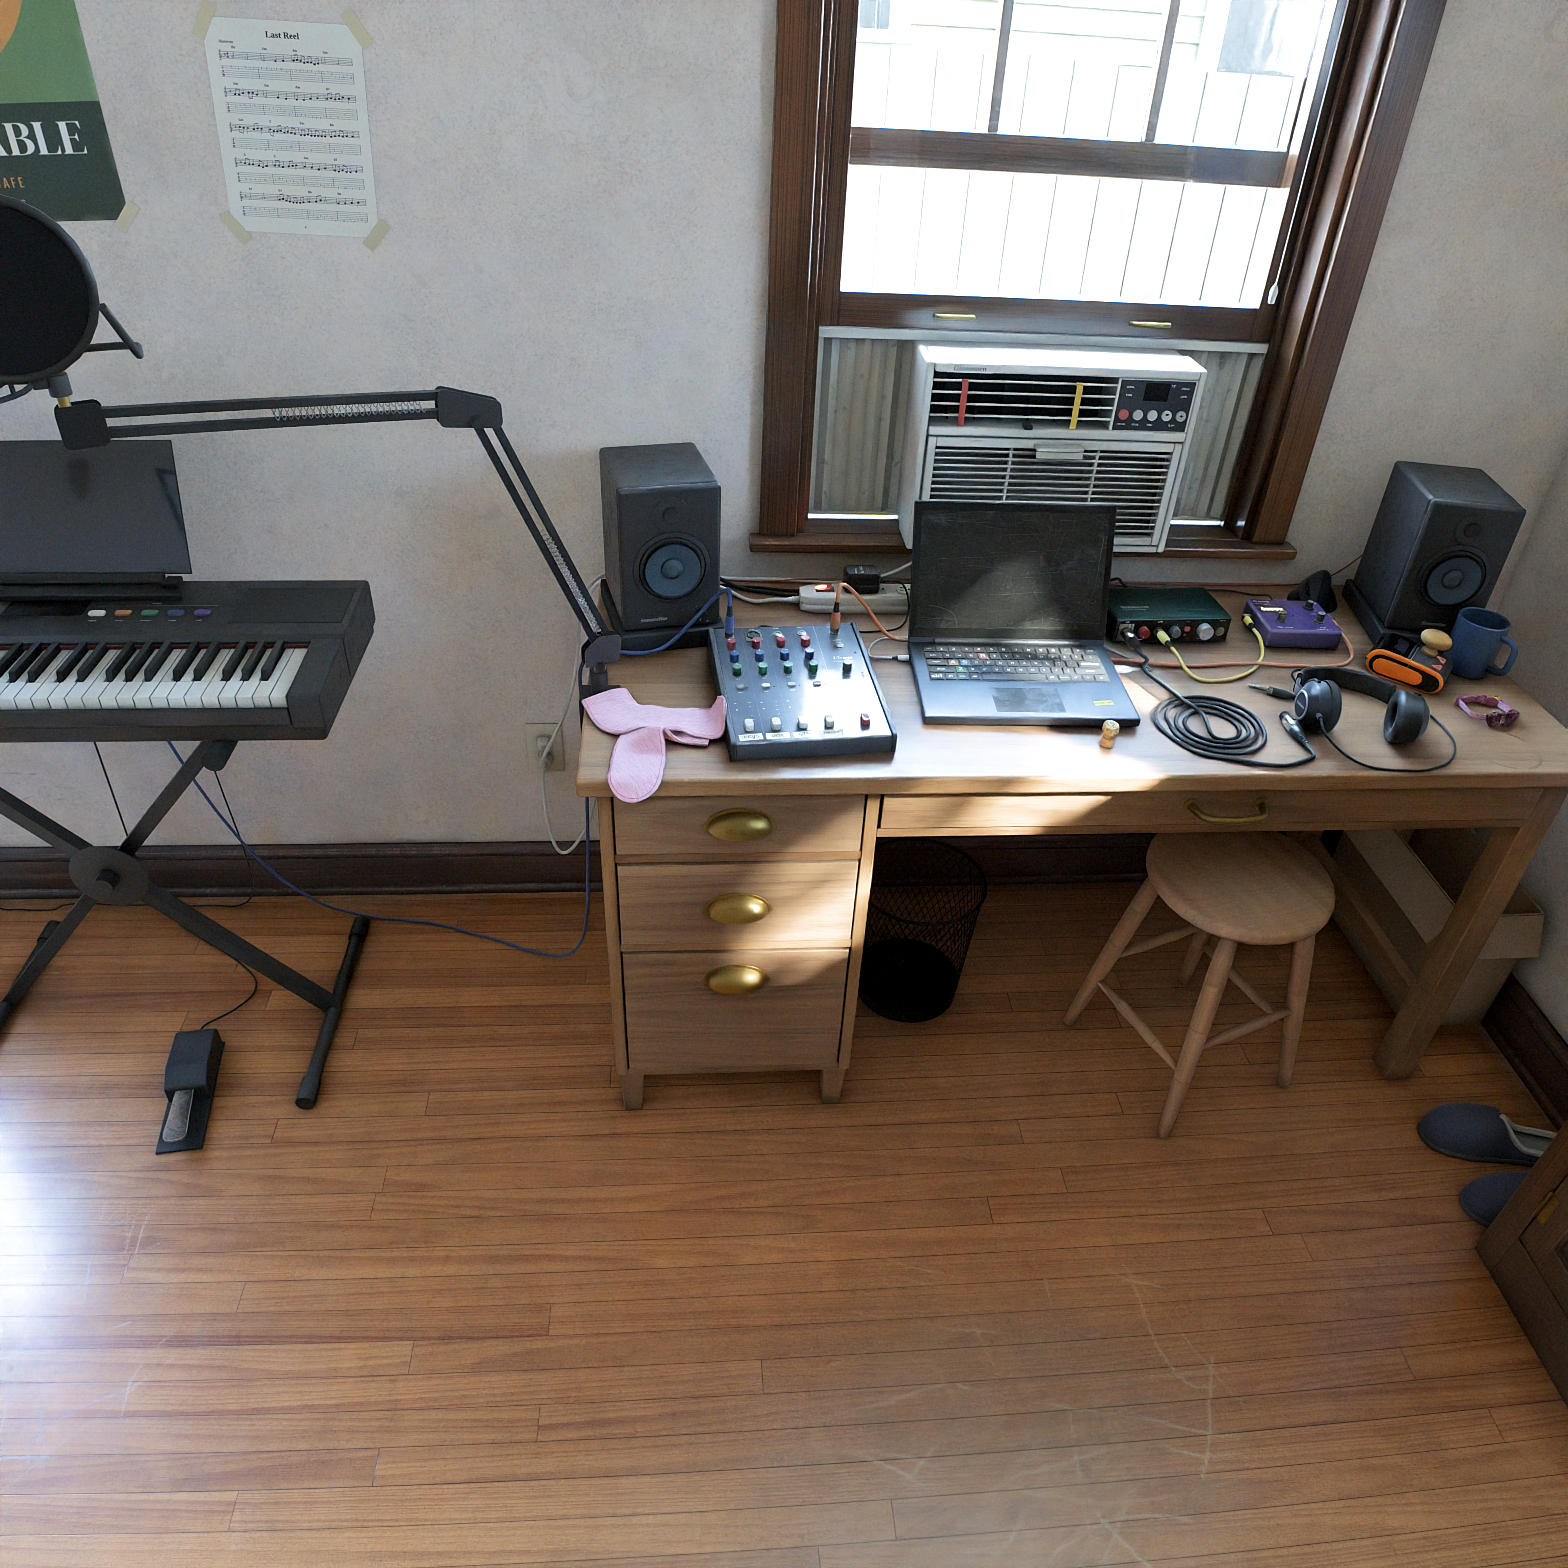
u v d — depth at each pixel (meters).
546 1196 1.851
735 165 1.668
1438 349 1.912
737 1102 2.023
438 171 1.640
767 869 1.679
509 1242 1.781
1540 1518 1.498
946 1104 2.040
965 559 1.807
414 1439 1.532
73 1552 1.388
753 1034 1.892
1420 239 1.800
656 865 1.659
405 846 2.368
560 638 2.116
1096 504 1.791
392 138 1.609
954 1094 2.059
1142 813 1.672
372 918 2.355
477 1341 1.649
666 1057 1.909
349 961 2.215
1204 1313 1.734
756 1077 2.071
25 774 2.198
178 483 1.883
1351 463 2.027
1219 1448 1.569
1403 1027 2.067
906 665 1.815
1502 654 2.222
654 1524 1.462
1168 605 1.921
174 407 1.205
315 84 1.559
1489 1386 1.649
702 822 1.617
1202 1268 1.796
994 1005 2.240
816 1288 1.744
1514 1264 1.744
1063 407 1.855
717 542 1.742
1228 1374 1.656
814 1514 1.481
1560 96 1.683
